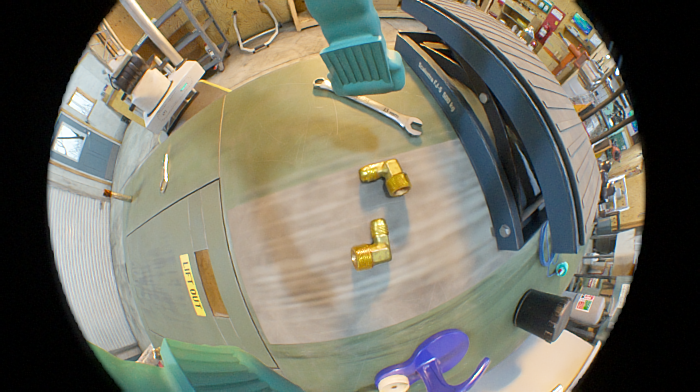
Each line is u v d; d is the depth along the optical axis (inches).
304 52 39.31
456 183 7.26
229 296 6.60
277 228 7.25
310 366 5.62
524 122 3.41
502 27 3.89
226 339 5.94
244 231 7.28
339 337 6.03
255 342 5.98
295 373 5.47
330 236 7.08
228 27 36.25
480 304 5.84
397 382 4.51
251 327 6.20
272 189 7.66
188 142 8.88
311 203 7.41
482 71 4.22
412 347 5.67
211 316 6.28
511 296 5.62
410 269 6.59
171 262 7.04
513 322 5.07
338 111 8.38
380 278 6.58
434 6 4.03
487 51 3.37
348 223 7.15
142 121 30.62
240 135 8.49
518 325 4.50
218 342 5.84
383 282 6.55
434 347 5.19
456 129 7.68
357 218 7.18
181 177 8.28
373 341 5.92
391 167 6.70
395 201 7.24
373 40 2.46
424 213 7.06
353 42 2.65
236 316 6.34
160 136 23.64
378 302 6.36
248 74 38.99
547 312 2.81
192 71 14.66
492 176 6.09
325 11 2.03
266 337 6.07
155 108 12.88
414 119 7.80
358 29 2.43
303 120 8.38
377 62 2.97
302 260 6.91
